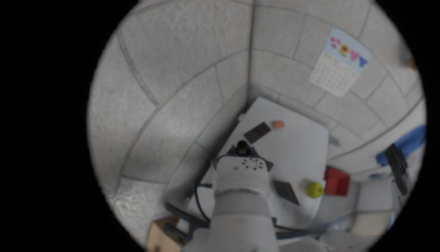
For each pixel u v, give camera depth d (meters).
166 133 0.203
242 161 0.184
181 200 0.332
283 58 0.383
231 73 0.389
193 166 0.392
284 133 0.472
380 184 0.465
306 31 0.239
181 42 0.128
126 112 0.074
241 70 0.452
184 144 0.294
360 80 0.250
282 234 0.198
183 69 0.179
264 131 0.461
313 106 0.511
